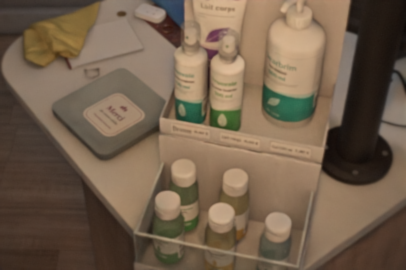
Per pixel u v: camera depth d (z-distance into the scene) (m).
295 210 1.003
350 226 1.061
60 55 1.334
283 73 0.913
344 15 0.925
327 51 0.971
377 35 0.958
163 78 1.290
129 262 1.530
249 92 1.029
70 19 1.402
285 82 0.922
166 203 0.909
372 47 0.974
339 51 0.966
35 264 2.226
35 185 2.454
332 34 0.950
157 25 1.397
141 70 1.305
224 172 0.986
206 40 0.953
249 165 0.964
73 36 1.347
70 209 2.383
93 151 1.149
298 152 0.933
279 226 0.885
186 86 0.924
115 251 1.581
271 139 0.931
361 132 1.082
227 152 0.958
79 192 2.435
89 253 2.260
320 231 1.055
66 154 1.168
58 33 1.345
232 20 0.932
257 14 0.959
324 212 1.080
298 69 0.904
